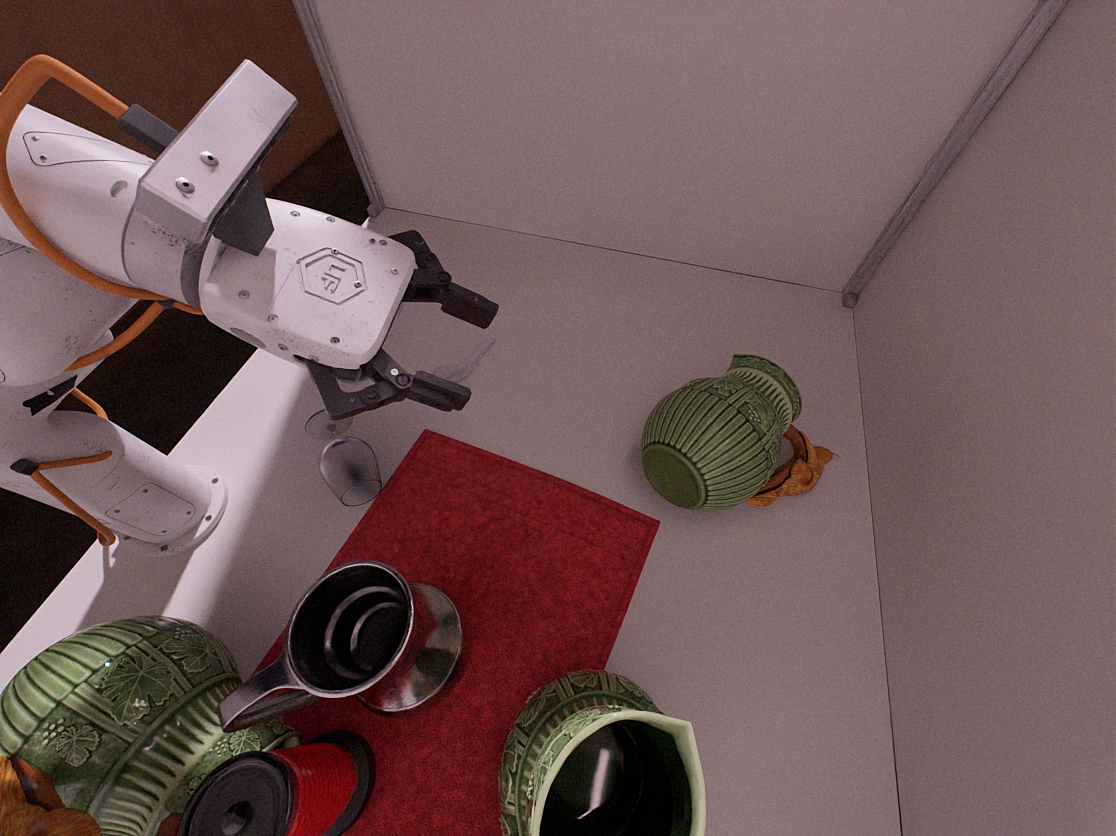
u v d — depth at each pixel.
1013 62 0.540
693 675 0.521
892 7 0.541
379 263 0.307
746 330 0.811
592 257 0.912
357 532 0.601
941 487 0.508
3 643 1.231
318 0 0.697
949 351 0.548
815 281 0.863
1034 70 0.516
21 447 0.404
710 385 0.557
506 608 0.553
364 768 0.452
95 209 0.242
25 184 0.232
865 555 0.598
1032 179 0.481
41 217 0.239
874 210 0.732
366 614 0.408
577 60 0.671
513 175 0.850
